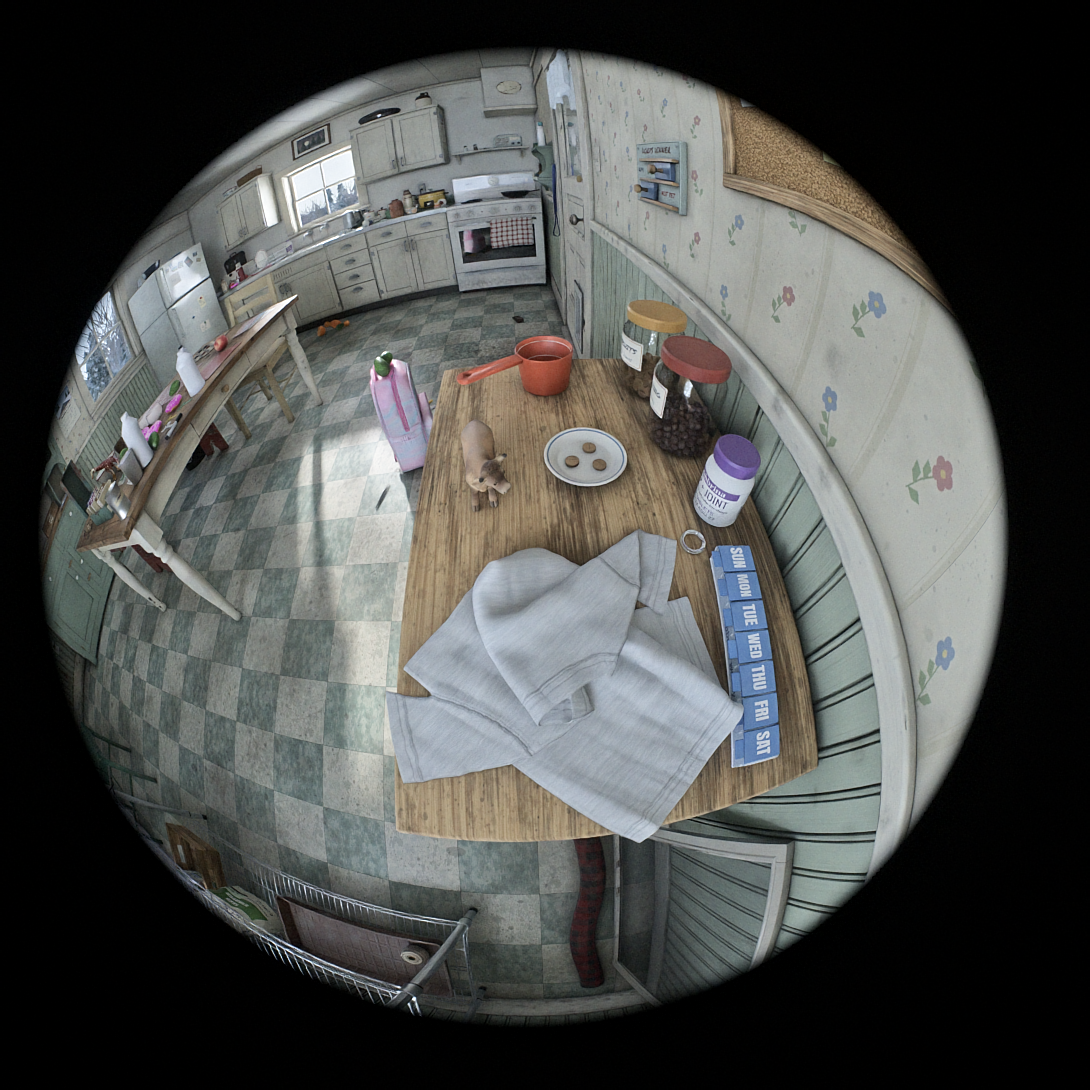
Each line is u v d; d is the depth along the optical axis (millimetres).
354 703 1074
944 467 117
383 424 1440
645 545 398
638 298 780
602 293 1133
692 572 378
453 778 282
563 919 635
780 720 275
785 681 297
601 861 714
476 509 441
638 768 274
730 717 264
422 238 2349
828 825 185
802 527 334
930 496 139
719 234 352
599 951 531
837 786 200
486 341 2245
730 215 301
